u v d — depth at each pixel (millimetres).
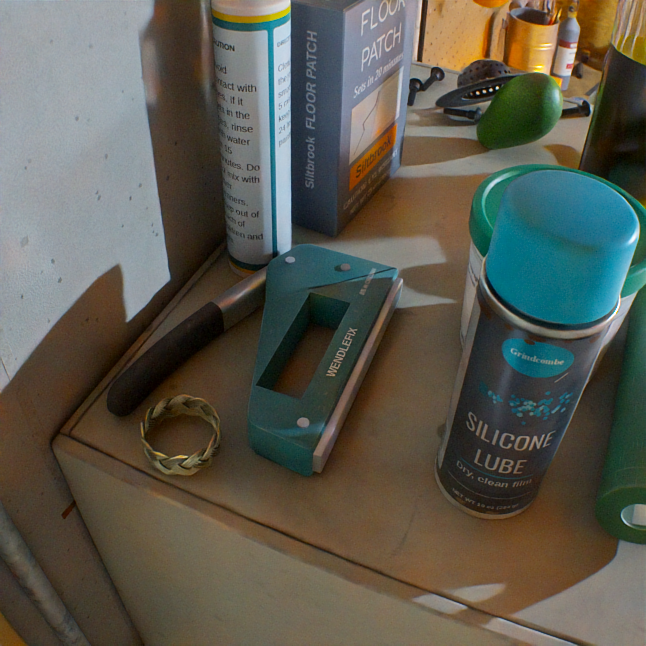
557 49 2308
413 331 513
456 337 509
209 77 494
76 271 422
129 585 556
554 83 642
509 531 395
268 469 426
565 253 271
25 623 472
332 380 439
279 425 413
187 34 450
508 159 691
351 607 396
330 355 454
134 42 402
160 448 435
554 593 365
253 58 426
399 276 557
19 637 441
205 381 476
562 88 2388
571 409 342
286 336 471
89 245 427
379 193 640
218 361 489
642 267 390
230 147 476
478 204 430
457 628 360
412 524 399
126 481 418
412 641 394
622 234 275
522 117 647
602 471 395
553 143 719
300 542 391
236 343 502
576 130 743
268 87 443
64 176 384
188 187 518
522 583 371
